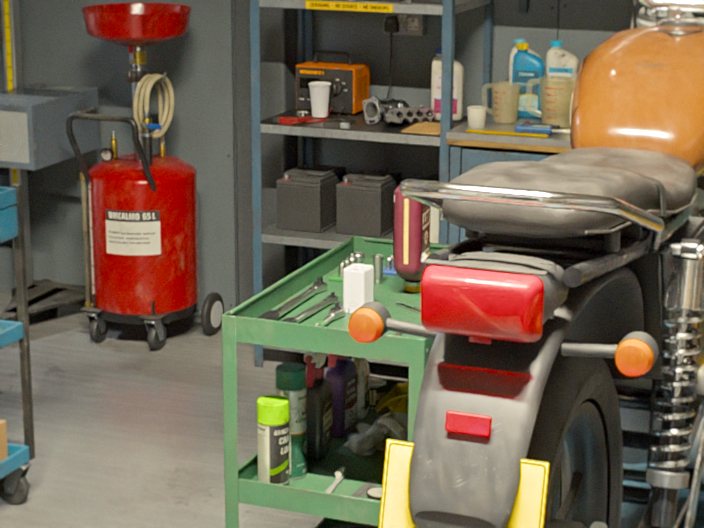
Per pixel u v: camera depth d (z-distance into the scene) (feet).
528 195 5.456
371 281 10.959
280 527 14.164
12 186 13.882
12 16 19.629
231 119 19.570
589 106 7.902
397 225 11.131
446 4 16.571
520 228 5.754
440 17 18.279
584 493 7.304
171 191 18.613
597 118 7.804
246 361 18.629
